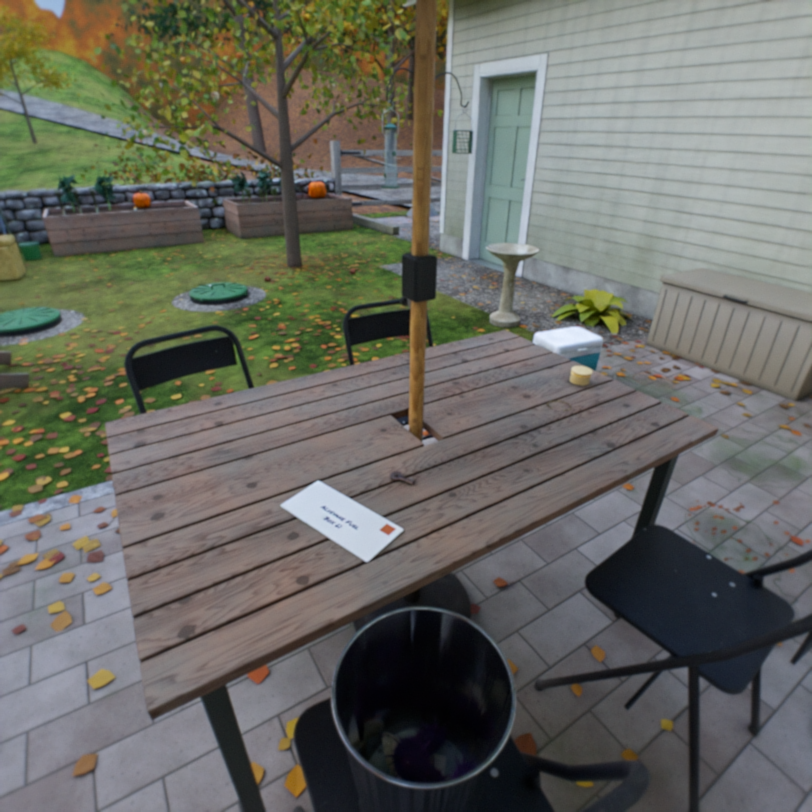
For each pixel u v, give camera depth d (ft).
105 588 5.473
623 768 1.949
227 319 13.624
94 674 4.594
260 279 17.442
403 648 2.523
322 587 2.657
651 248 13.725
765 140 10.749
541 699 4.491
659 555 4.120
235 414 4.280
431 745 2.587
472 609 5.348
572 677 4.138
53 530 6.273
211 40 16.044
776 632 2.649
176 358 5.629
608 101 13.674
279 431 4.049
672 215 12.991
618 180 14.060
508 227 19.087
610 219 14.606
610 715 4.364
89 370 10.526
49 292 15.756
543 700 4.483
